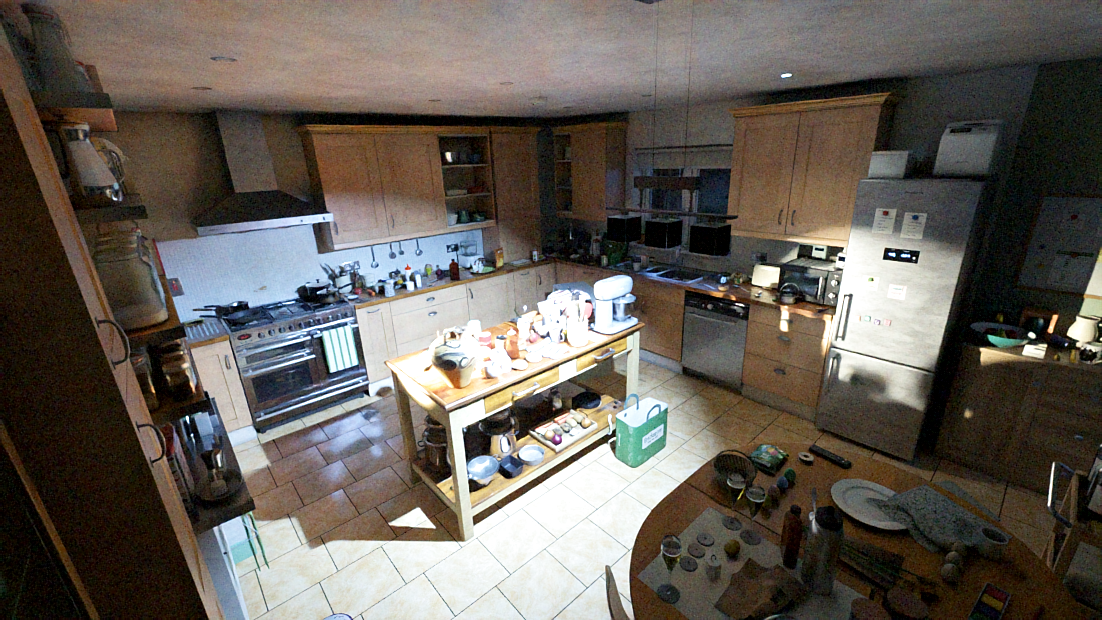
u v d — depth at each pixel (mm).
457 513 2555
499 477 2782
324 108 3421
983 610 1328
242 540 2496
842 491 1796
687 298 4097
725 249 1075
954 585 1419
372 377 4129
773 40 1787
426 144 4264
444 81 2437
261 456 3402
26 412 852
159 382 1559
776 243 3972
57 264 837
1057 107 2612
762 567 1503
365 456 3356
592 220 5542
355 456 3360
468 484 2733
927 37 1839
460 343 2321
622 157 4913
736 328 3812
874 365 3037
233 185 3410
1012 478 2842
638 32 1588
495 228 5037
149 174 3283
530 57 1925
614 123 4663
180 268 3513
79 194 1193
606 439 3444
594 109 4320
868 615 1214
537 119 5254
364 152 3919
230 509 1516
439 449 2783
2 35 956
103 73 1913
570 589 2268
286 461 3334
